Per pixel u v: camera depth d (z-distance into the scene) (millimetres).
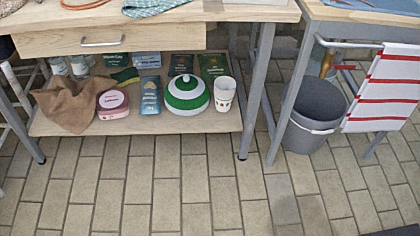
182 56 1181
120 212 926
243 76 1403
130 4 571
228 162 1070
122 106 950
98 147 1102
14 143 1100
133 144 1116
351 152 1100
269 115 1038
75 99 974
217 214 930
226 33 1368
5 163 1032
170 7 591
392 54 618
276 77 1402
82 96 982
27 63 1392
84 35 642
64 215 907
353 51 1452
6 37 943
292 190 990
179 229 892
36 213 902
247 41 1392
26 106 1117
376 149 1109
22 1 624
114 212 924
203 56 1175
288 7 614
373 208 932
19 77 1390
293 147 1076
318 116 1149
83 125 942
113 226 891
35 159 1010
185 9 593
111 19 585
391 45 606
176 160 1072
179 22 635
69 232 866
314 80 1074
